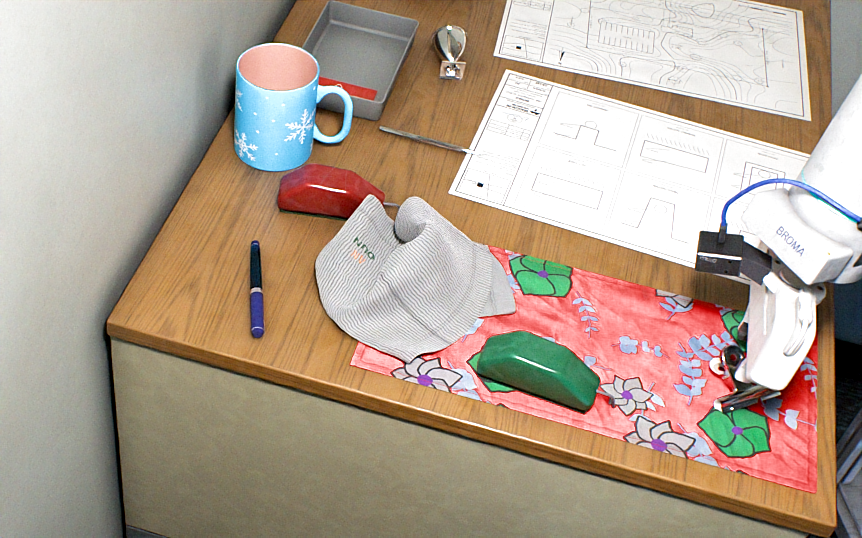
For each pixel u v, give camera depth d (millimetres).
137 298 1241
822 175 1028
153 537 1520
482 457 1206
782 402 1216
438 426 1181
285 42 1586
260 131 1357
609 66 1610
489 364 1183
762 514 1134
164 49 1206
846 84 2001
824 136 1035
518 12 1685
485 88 1552
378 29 1612
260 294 1242
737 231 1396
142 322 1219
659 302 1303
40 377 1113
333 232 1337
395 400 1176
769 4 1760
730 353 1215
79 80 1011
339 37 1599
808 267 1038
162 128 1269
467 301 1264
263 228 1332
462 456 1214
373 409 1191
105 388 1322
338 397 1194
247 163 1403
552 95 1553
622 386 1213
